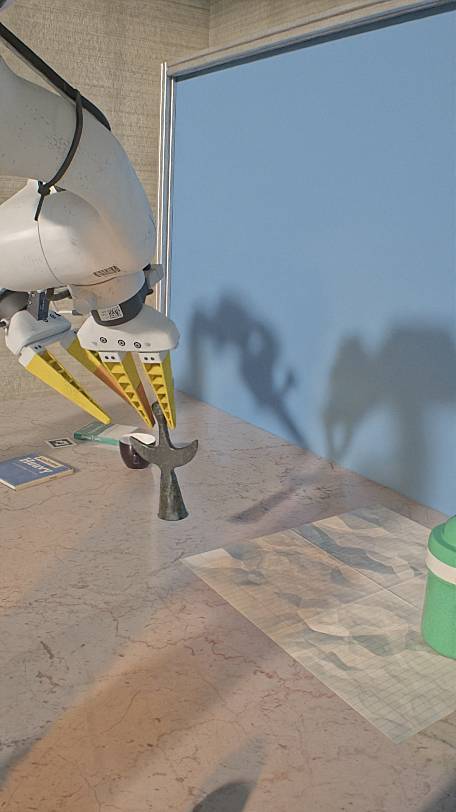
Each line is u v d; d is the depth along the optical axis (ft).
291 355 4.214
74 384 2.531
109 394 5.257
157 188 5.190
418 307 3.334
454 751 1.801
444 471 3.315
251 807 1.600
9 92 1.322
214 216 4.752
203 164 4.792
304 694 2.012
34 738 1.782
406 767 1.741
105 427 4.321
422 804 1.624
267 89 4.102
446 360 3.229
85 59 4.778
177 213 5.171
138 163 5.200
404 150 3.285
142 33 4.946
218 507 3.307
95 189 1.473
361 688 2.046
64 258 1.690
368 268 3.584
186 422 4.641
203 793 1.635
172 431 4.434
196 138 4.829
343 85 3.570
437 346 3.264
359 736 1.848
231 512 3.258
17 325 2.499
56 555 2.765
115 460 3.866
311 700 1.987
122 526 3.055
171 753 1.759
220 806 1.599
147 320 2.201
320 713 1.934
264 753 1.774
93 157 1.456
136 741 1.794
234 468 3.833
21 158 1.363
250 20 4.744
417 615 2.452
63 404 4.927
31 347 2.465
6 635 2.220
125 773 1.684
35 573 2.617
